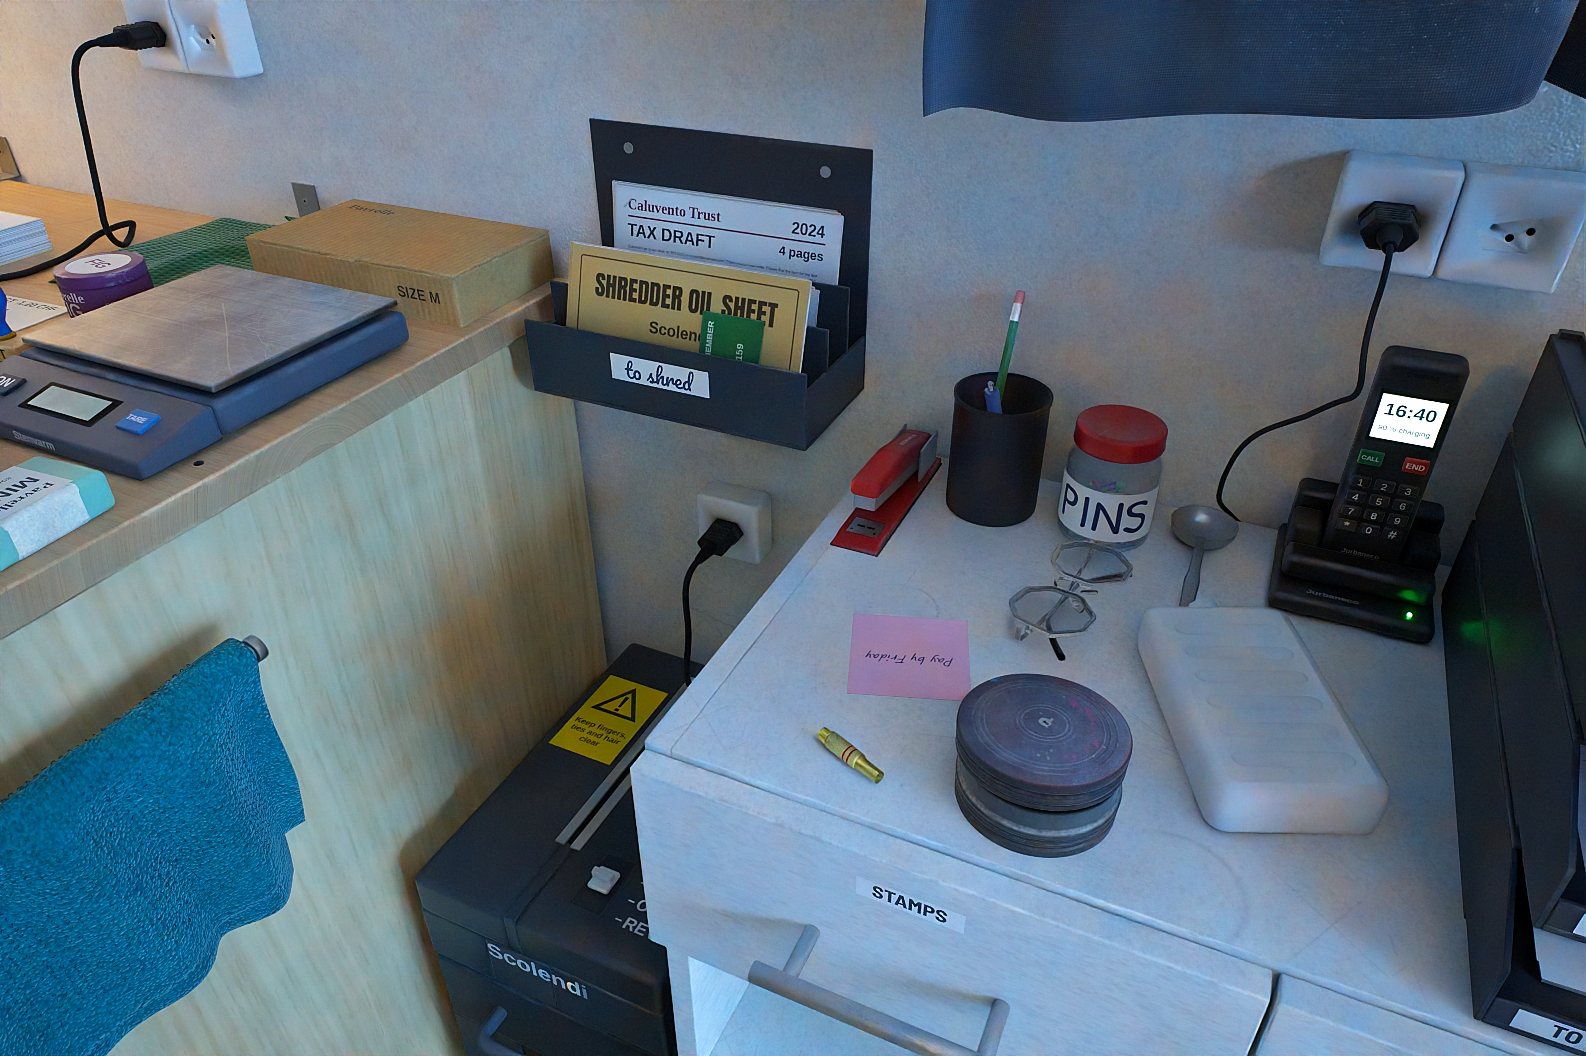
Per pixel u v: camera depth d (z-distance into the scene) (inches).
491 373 35.87
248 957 31.87
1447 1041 18.23
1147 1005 20.27
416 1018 40.68
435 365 32.62
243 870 26.76
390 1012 39.06
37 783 22.08
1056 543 30.87
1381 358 25.89
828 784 23.01
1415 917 20.19
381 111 38.62
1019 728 21.50
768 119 32.49
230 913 27.19
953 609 28.23
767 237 33.82
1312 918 20.17
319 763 32.70
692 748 23.91
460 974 37.58
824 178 32.55
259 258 36.60
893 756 23.71
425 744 37.27
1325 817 21.36
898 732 24.35
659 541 43.73
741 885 23.98
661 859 24.83
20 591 22.64
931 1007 23.26
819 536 31.17
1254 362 30.00
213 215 45.22
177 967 25.55
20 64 45.57
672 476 41.60
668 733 24.31
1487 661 22.77
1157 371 31.31
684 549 43.35
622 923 33.80
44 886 22.09
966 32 22.32
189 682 24.78
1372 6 18.43
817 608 28.26
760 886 23.69
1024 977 21.40
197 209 45.45
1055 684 22.86
